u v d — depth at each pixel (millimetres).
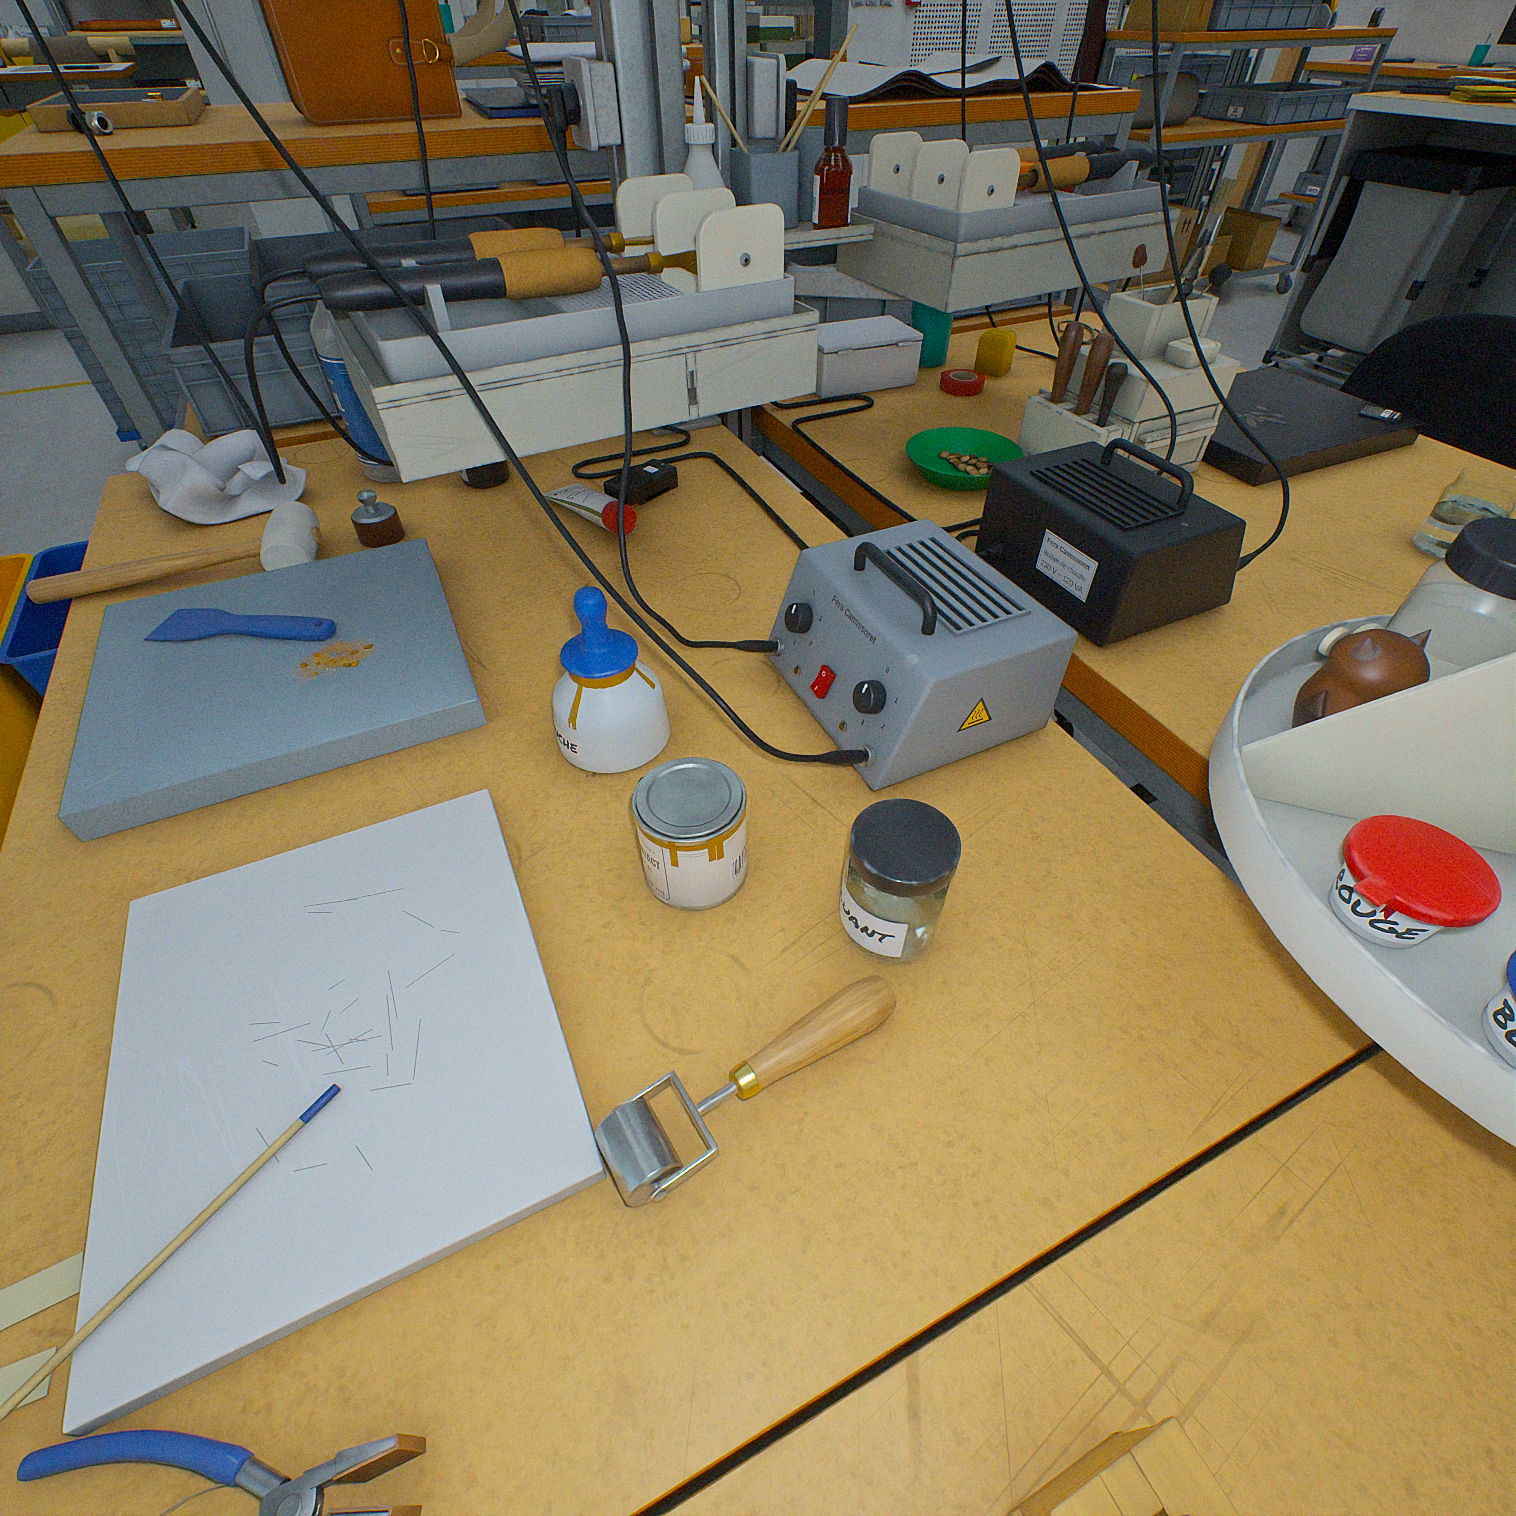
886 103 1175
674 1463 330
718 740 650
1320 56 5137
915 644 566
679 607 791
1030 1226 393
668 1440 335
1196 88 3533
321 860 542
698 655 734
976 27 4888
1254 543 880
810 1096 440
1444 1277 377
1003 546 804
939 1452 332
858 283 1046
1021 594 613
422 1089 429
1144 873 551
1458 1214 397
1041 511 742
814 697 655
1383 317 2898
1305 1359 355
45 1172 413
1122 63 4147
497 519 925
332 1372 352
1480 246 2927
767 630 762
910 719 557
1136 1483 275
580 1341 360
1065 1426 338
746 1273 379
